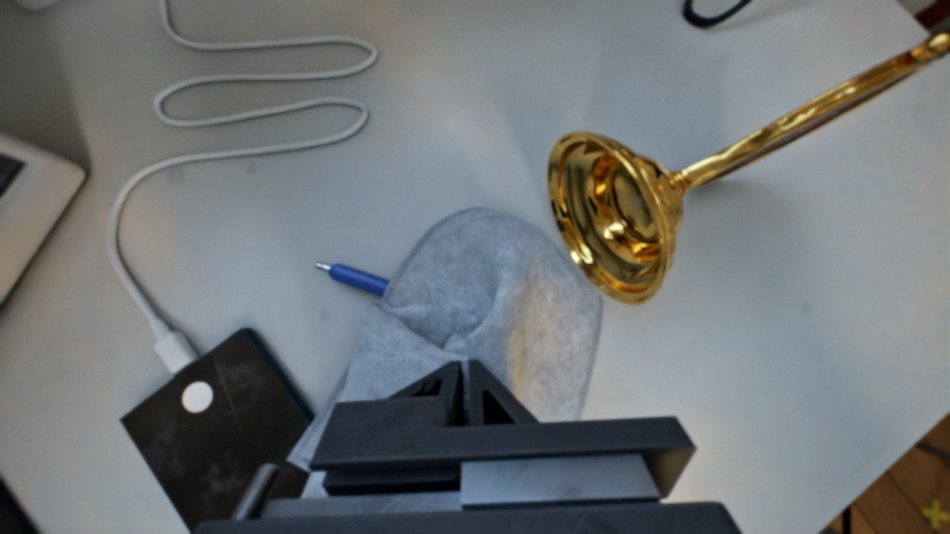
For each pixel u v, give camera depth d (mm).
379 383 130
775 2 210
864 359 170
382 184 179
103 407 154
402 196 178
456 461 66
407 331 141
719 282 175
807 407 165
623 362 166
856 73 202
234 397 149
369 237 173
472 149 185
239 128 182
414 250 161
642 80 196
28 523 144
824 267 179
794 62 202
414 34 197
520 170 183
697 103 195
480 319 151
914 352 172
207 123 180
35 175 151
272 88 188
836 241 181
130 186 172
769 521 155
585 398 160
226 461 144
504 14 202
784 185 187
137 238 169
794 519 155
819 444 162
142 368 158
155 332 155
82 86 184
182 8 195
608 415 161
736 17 207
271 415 148
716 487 157
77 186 168
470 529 54
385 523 56
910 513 846
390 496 67
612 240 156
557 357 160
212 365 151
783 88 198
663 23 204
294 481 144
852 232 183
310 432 145
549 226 178
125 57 188
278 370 155
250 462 144
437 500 65
